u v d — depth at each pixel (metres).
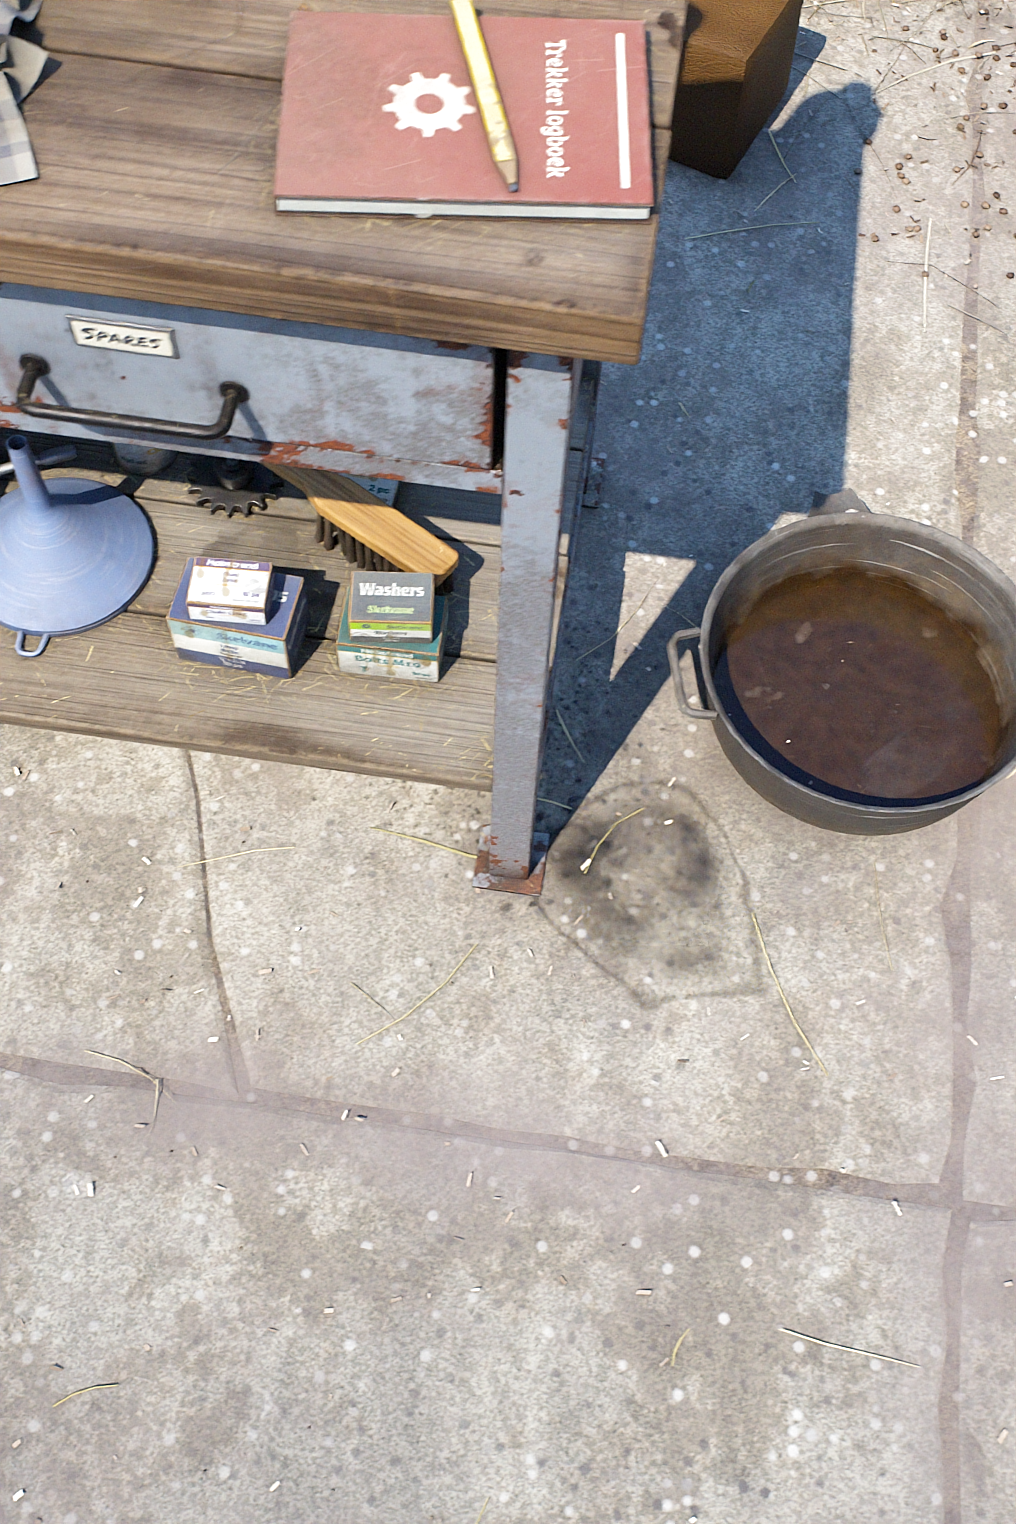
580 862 1.685
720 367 1.998
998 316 2.047
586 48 0.971
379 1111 1.566
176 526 1.622
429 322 0.922
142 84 0.968
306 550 1.613
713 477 1.920
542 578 1.194
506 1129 1.560
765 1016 1.616
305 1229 1.509
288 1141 1.546
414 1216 1.517
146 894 1.658
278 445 1.102
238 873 1.671
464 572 1.606
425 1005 1.611
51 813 1.696
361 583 1.495
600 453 1.932
